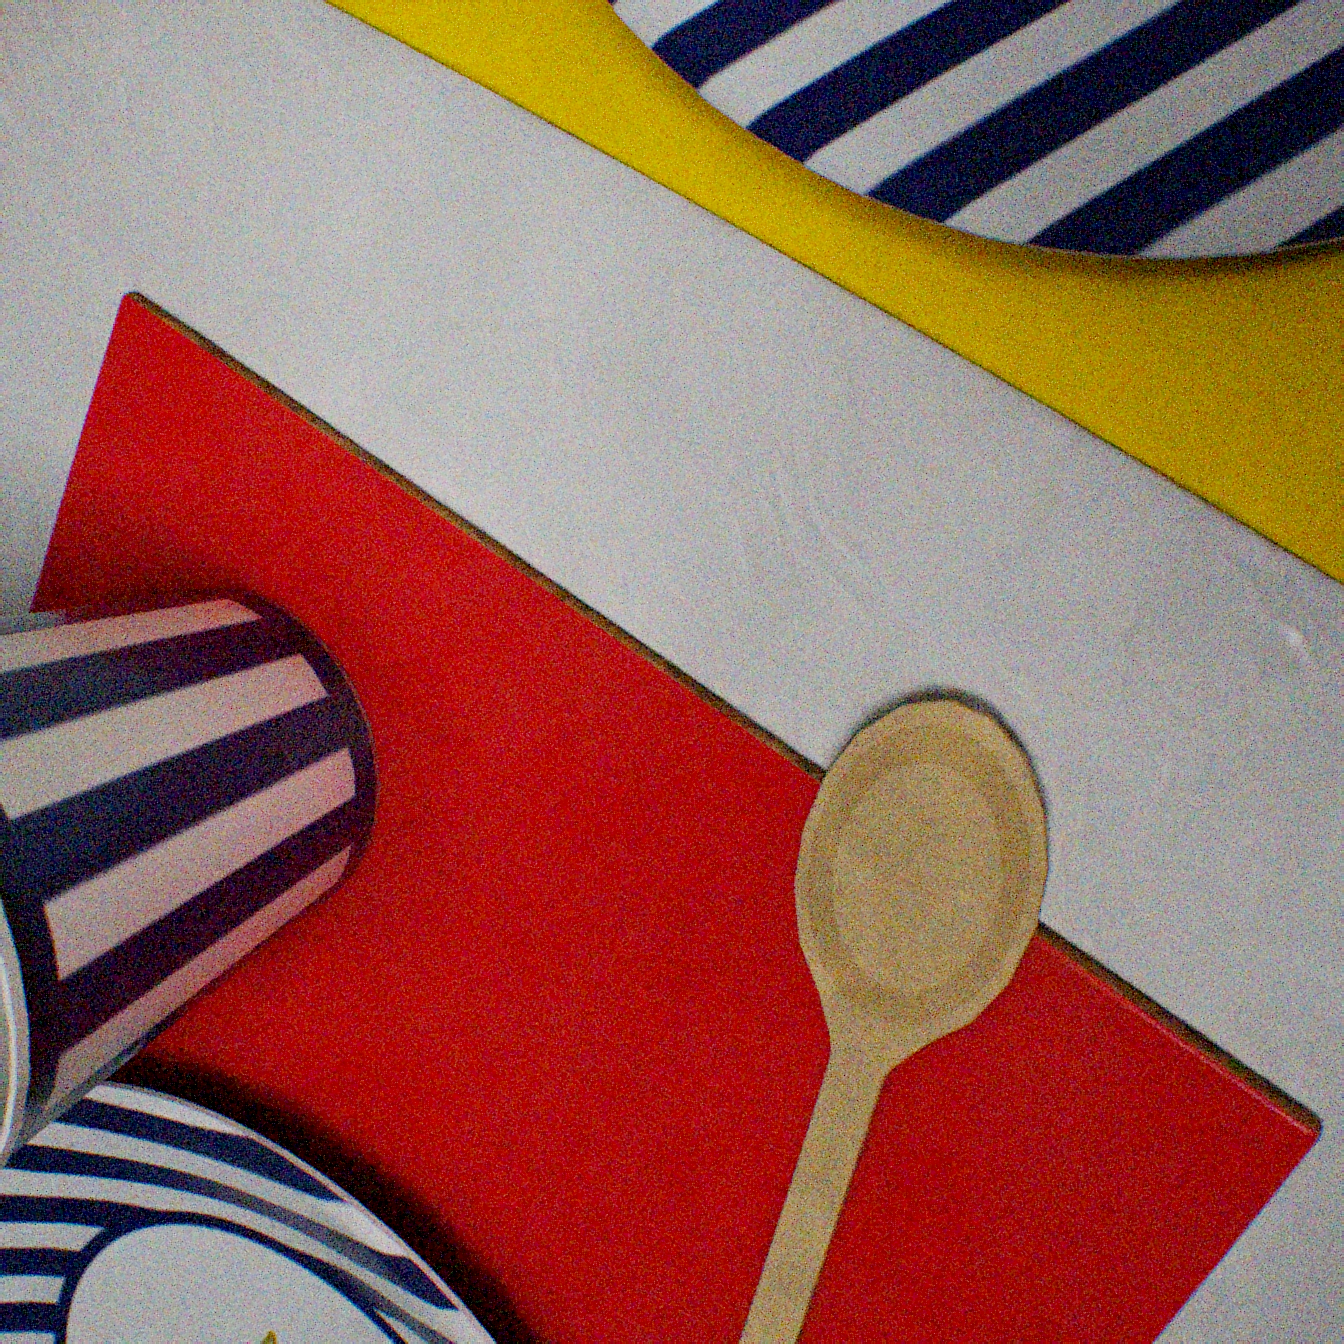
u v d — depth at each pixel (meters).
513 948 0.304
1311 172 0.205
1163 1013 0.256
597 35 0.258
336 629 0.305
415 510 0.292
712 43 0.234
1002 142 0.222
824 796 0.268
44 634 0.267
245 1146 0.323
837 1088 0.279
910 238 0.244
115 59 0.305
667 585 0.279
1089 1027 0.259
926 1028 0.269
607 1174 0.307
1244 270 0.224
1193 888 0.252
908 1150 0.278
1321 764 0.239
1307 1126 0.248
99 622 0.278
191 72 0.298
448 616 0.294
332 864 0.300
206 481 0.311
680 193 0.258
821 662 0.270
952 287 0.243
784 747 0.274
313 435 0.298
